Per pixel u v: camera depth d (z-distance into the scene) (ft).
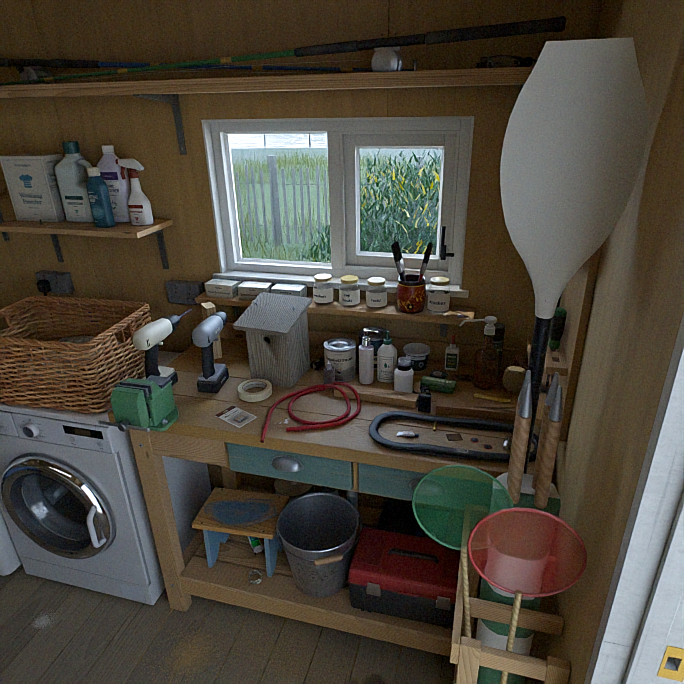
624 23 3.483
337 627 5.943
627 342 2.662
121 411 4.718
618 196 2.749
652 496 2.199
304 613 5.997
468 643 3.343
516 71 4.195
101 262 7.023
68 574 6.843
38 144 6.538
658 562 2.323
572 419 3.958
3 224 6.400
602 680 2.702
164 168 6.216
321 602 5.957
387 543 5.953
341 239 6.144
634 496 2.315
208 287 6.377
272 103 5.574
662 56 2.539
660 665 2.559
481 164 5.274
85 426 5.555
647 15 2.901
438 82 4.377
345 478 4.945
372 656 6.014
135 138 6.157
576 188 2.776
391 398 5.297
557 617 3.531
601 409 3.074
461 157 5.429
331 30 5.137
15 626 6.457
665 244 2.226
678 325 1.986
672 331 2.043
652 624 2.422
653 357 2.238
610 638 2.574
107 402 5.634
